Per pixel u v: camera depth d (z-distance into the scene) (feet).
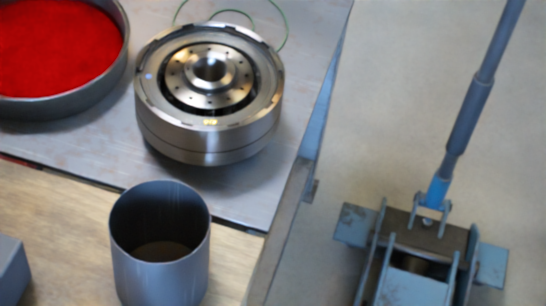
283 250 5.868
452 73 7.783
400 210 6.315
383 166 7.006
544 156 7.244
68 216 3.113
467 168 7.078
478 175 7.041
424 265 6.085
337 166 6.960
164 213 2.932
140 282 2.680
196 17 3.856
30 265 2.970
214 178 3.286
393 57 7.844
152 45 3.313
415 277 5.706
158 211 2.921
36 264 2.974
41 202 3.141
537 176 7.095
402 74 7.713
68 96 3.299
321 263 6.354
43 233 3.057
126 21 3.566
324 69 3.722
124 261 2.626
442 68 7.812
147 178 3.256
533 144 7.320
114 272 2.803
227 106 3.153
